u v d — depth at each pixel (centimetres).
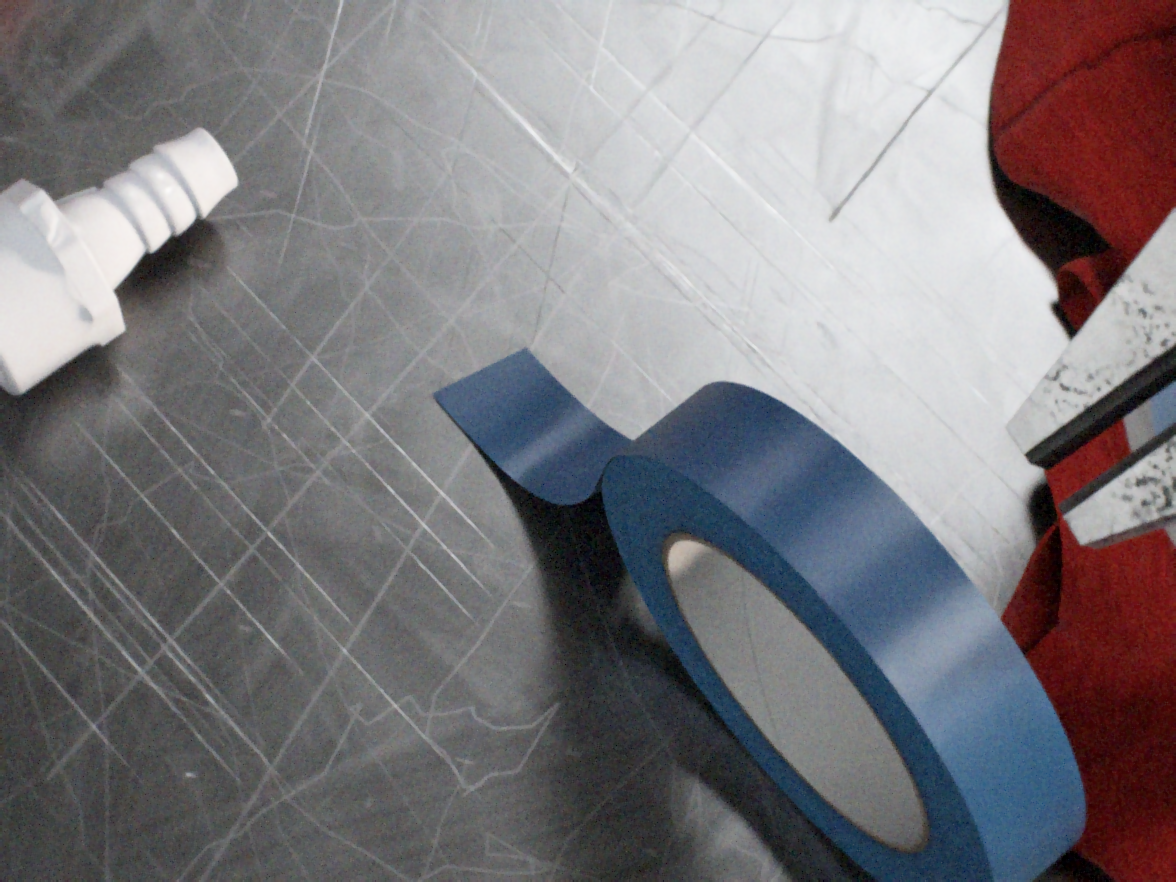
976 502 51.8
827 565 41.8
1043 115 52.9
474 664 50.5
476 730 50.1
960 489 51.9
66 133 54.1
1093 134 52.2
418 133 54.2
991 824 42.5
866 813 47.4
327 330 52.8
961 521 51.6
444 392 52.3
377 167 54.0
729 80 54.8
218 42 54.9
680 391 52.4
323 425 52.1
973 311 53.1
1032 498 51.8
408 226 53.5
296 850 49.3
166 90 54.5
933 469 52.0
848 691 48.7
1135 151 52.1
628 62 54.9
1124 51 53.0
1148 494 43.8
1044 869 44.8
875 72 54.9
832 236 53.6
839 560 41.8
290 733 50.0
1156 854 47.7
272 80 54.6
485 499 51.6
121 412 52.1
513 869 49.2
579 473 50.8
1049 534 50.6
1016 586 51.2
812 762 48.2
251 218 53.5
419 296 53.0
